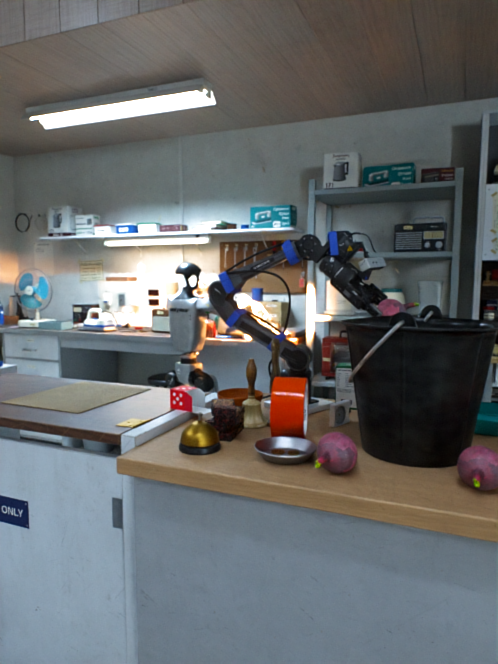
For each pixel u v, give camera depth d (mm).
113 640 1158
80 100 2919
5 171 4259
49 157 4171
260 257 3529
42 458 1186
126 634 1125
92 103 2867
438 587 809
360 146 3207
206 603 985
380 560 842
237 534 943
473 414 944
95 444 3545
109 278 3862
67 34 2157
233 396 1370
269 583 927
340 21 2044
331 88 2758
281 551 911
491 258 2760
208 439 1013
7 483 1240
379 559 842
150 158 3804
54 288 4292
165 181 3774
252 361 1208
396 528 826
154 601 1035
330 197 2968
